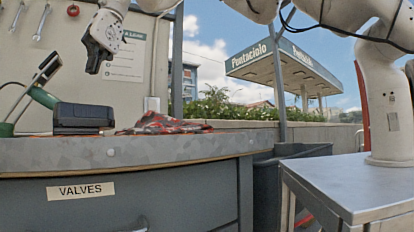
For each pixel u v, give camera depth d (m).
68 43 0.571
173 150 0.201
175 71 0.853
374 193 0.141
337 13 0.246
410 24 0.155
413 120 0.210
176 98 0.847
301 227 0.899
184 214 0.251
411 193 0.113
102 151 0.153
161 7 0.418
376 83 0.251
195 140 0.221
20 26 0.426
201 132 0.270
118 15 0.351
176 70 0.857
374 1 0.172
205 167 0.283
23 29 0.437
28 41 0.457
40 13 0.477
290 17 1.332
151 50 0.821
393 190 0.133
